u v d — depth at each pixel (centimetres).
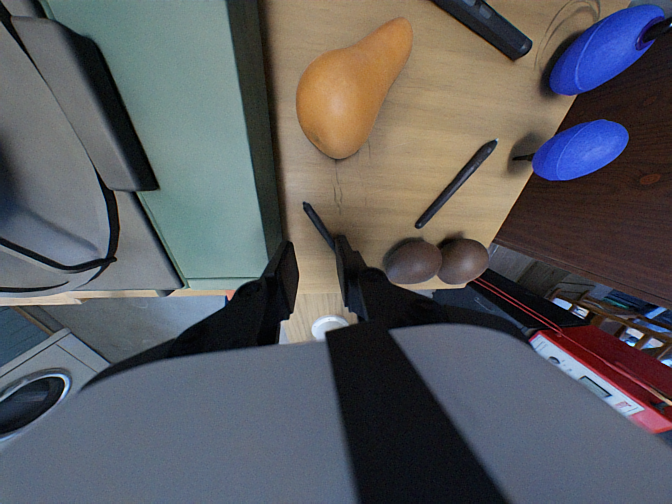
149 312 131.1
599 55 11.3
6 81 6.6
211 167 9.5
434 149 16.9
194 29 6.8
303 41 12.1
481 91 14.7
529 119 16.2
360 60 9.1
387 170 17.5
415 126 15.6
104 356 154.3
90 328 133.7
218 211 10.9
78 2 6.1
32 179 8.5
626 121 33.8
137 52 6.9
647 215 31.7
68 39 5.8
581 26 13.0
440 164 17.7
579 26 13.0
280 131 14.8
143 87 7.5
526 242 52.0
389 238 21.9
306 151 15.8
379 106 11.3
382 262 23.8
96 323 131.5
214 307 135.4
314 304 42.7
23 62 6.1
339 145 11.4
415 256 18.2
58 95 6.4
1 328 99.6
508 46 12.7
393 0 11.4
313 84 9.2
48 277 11.5
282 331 160.5
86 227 10.1
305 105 10.1
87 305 121.2
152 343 151.2
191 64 7.3
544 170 14.5
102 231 9.8
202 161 9.3
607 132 11.4
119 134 7.6
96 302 120.7
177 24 6.7
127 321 133.8
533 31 12.9
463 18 11.9
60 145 7.9
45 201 9.1
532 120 16.3
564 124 43.1
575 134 12.4
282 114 14.2
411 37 10.7
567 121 42.5
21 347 106.9
